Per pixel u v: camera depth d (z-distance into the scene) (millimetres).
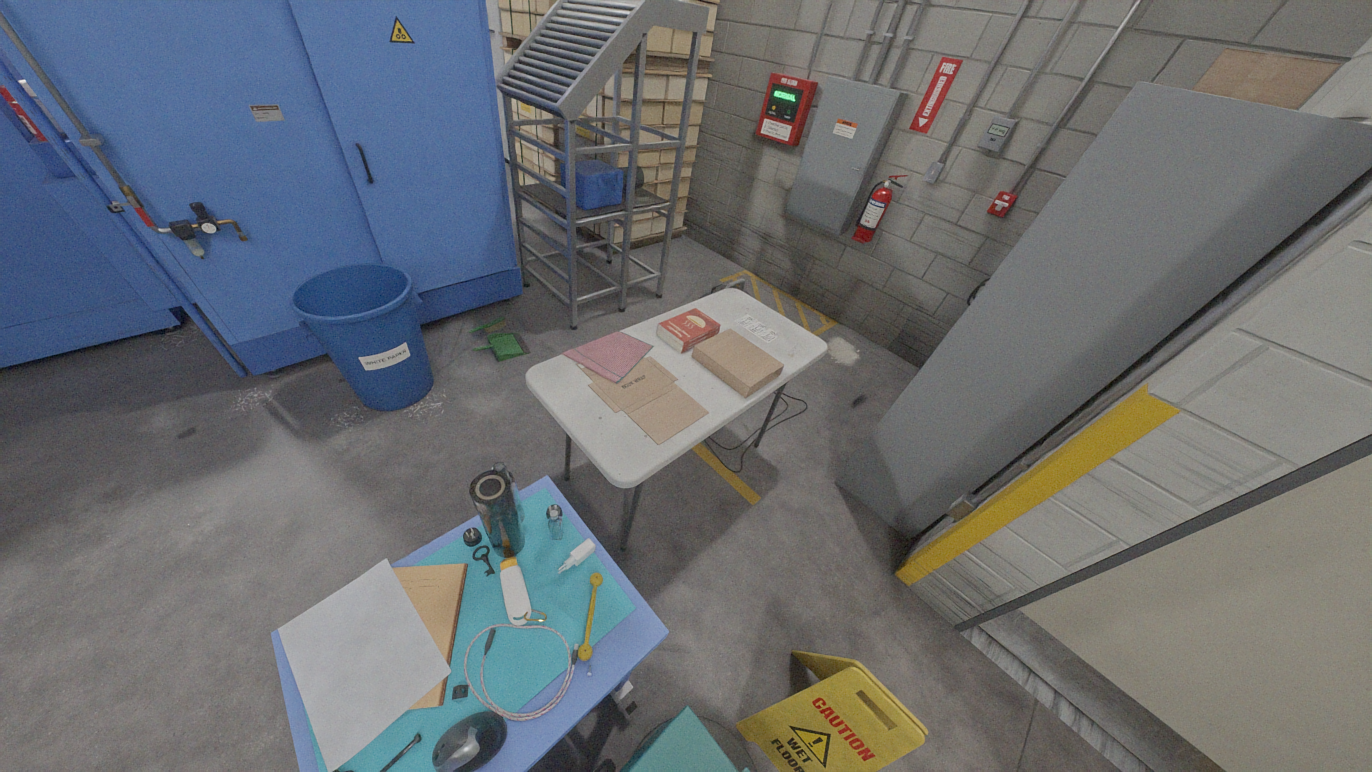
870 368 2922
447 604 795
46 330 1959
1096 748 1355
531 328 2795
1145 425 951
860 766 998
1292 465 797
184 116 1418
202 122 1457
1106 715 1367
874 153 2534
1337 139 726
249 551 1525
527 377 1397
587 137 3327
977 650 1569
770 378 1543
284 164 1685
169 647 1271
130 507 1581
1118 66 1733
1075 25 1779
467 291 2646
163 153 1435
